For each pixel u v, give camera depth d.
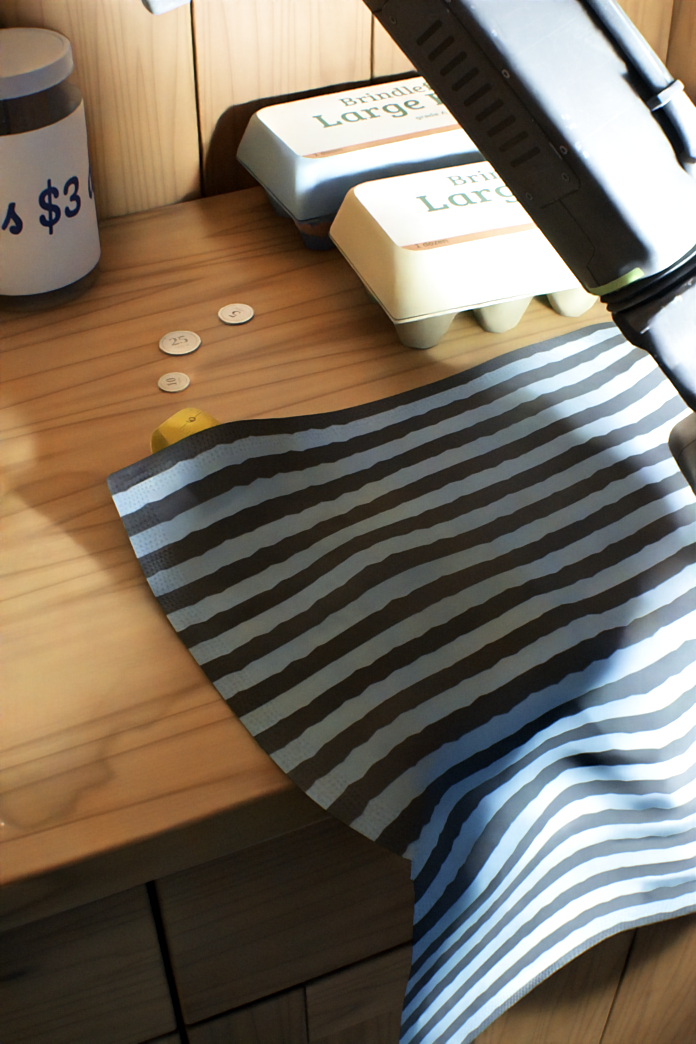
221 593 0.592
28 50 0.705
